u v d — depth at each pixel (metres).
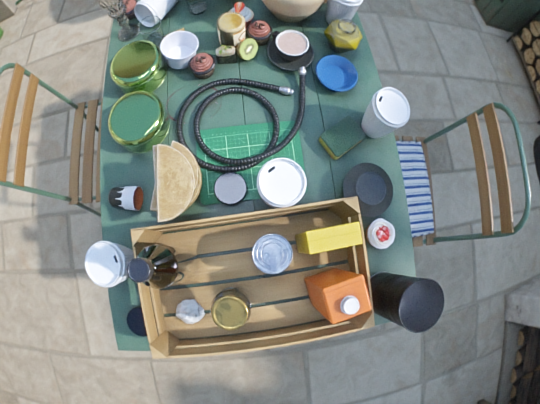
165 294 0.675
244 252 0.693
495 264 1.446
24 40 1.611
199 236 0.696
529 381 1.178
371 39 1.625
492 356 1.362
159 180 0.545
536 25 1.303
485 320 1.397
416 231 0.975
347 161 0.733
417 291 0.600
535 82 1.543
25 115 0.738
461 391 1.332
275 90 0.744
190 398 1.324
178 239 0.694
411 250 0.705
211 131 0.734
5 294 1.363
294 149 0.731
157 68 0.692
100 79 1.557
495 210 1.492
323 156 0.734
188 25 0.783
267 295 0.680
